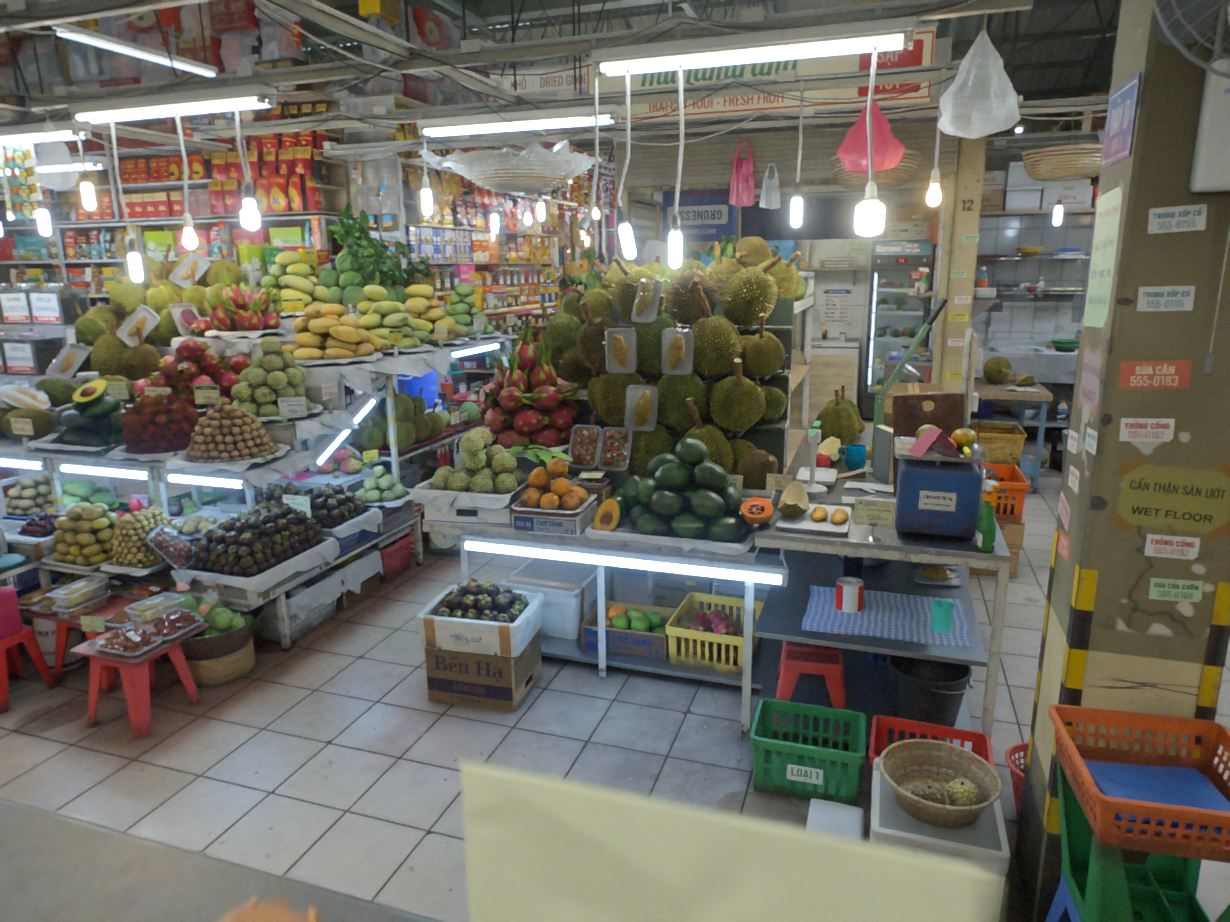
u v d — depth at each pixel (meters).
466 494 3.028
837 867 0.122
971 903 0.116
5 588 3.185
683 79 5.261
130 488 6.447
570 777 2.730
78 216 7.063
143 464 3.633
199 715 3.141
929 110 4.833
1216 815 1.500
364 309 4.885
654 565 2.856
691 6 9.369
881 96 4.911
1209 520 1.744
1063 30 15.577
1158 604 1.814
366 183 6.426
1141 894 1.809
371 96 6.334
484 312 6.722
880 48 3.000
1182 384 1.704
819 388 4.465
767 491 3.112
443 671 3.176
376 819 2.533
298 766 2.809
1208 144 1.554
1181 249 1.654
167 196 6.717
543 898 0.141
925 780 2.329
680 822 0.129
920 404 3.027
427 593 4.290
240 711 3.164
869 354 8.663
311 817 2.546
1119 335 1.723
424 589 4.344
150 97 4.000
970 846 2.069
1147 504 1.776
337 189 6.399
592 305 3.502
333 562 3.903
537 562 3.928
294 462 3.695
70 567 3.479
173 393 4.122
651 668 3.342
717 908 0.130
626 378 3.296
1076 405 1.997
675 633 3.319
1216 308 1.657
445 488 3.113
